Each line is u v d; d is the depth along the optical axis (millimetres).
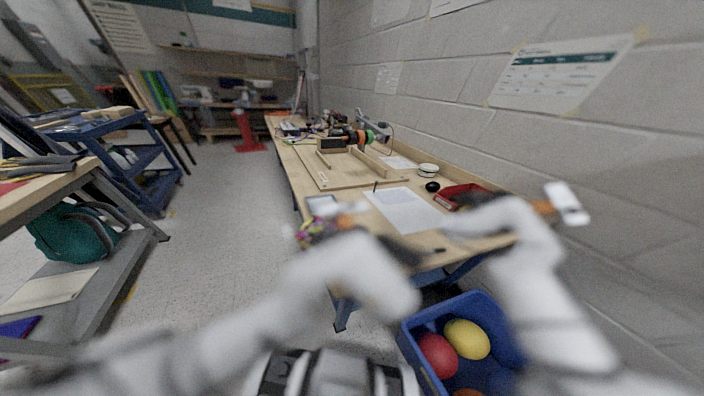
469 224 304
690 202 419
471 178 844
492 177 786
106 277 926
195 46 2659
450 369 735
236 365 178
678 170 423
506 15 631
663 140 431
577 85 525
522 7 592
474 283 984
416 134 1120
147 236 1181
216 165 2499
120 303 985
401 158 1180
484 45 707
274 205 1814
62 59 3066
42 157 829
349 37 1557
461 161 897
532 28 582
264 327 189
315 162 993
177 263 1208
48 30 3101
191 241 1370
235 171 2383
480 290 892
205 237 1411
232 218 1614
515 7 606
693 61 384
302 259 236
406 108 1147
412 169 1039
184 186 2003
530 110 628
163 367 180
